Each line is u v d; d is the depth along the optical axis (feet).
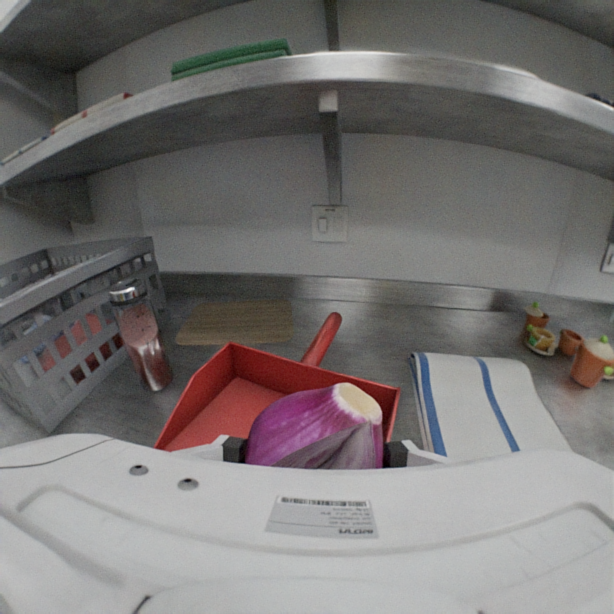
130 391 1.180
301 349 1.516
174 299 2.231
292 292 2.153
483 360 1.189
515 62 1.024
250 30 1.306
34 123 1.609
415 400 1.102
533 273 1.685
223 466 0.241
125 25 1.143
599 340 0.909
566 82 0.946
